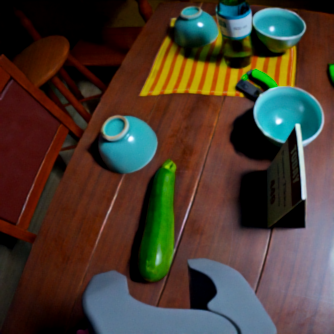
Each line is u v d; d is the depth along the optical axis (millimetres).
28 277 467
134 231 464
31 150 766
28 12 1744
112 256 453
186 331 99
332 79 496
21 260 1329
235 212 440
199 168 489
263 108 461
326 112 478
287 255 390
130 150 484
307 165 444
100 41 1501
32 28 1205
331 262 366
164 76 606
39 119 781
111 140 473
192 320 106
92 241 473
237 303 115
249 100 528
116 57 1392
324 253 375
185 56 621
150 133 512
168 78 600
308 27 588
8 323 432
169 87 586
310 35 575
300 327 336
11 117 690
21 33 1998
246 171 466
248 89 522
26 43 2114
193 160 498
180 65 611
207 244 427
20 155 732
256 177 457
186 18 585
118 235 467
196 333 97
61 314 423
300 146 317
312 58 542
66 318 418
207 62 597
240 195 450
